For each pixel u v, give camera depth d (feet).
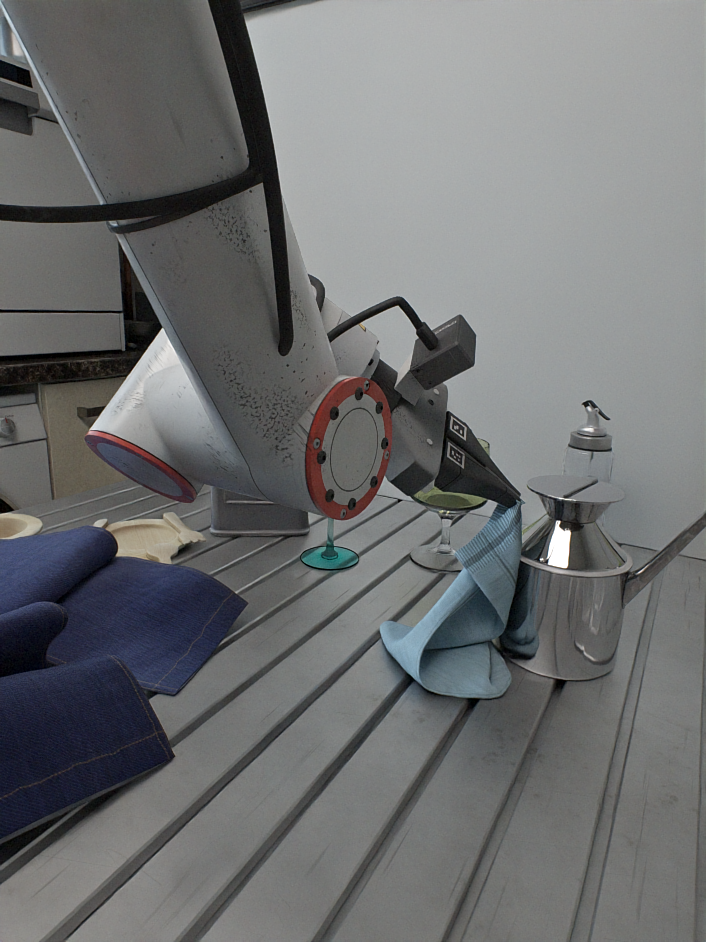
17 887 1.084
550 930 1.041
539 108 2.604
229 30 0.647
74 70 0.694
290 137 3.218
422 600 2.199
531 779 1.376
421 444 1.506
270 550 2.596
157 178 0.763
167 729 1.495
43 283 4.435
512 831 1.237
